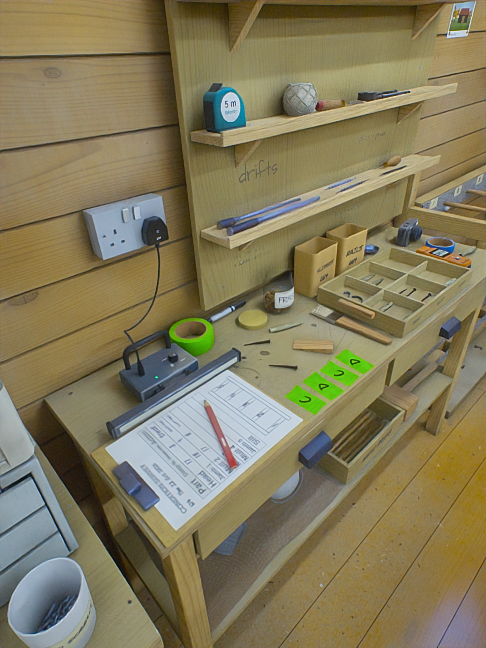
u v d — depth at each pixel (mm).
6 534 509
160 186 839
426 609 1210
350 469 1160
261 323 1011
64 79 654
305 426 749
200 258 903
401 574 1287
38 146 668
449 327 1135
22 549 534
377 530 1400
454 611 1206
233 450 704
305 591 1256
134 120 752
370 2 884
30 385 812
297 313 1067
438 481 1546
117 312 891
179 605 757
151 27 714
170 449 711
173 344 906
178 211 892
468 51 1481
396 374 1029
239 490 667
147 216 799
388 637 1158
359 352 922
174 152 831
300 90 834
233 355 874
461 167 1836
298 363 897
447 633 1164
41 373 818
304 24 857
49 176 690
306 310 1077
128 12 681
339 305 1038
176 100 744
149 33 715
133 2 681
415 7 1083
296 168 1006
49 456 909
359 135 1130
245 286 1045
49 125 663
